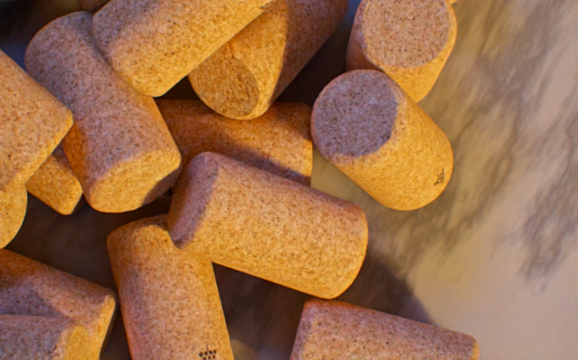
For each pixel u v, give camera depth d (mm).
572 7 449
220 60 407
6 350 389
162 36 387
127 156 390
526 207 441
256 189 401
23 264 417
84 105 397
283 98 444
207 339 412
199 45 390
